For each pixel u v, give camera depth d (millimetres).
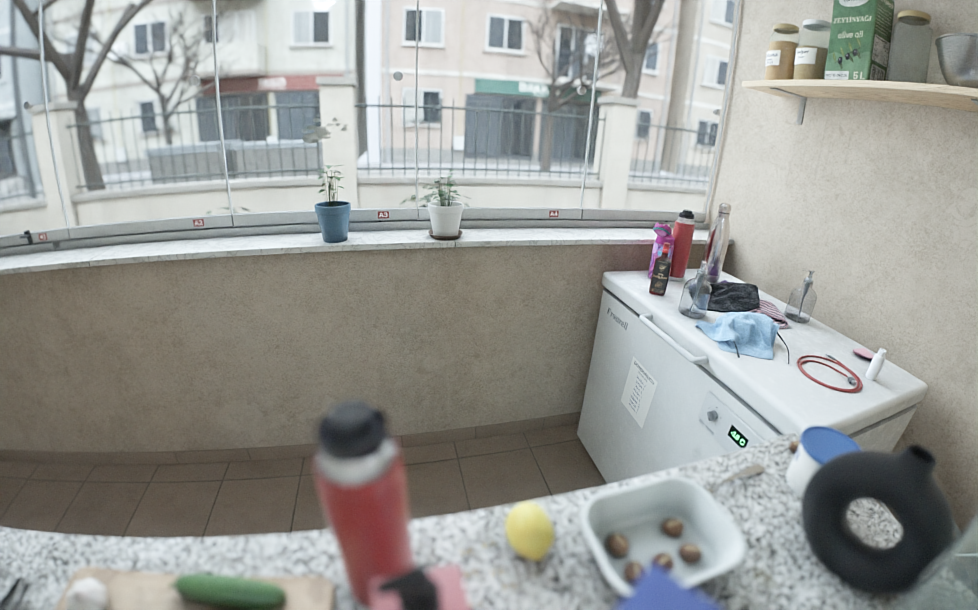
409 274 1421
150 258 1078
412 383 1611
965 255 774
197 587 329
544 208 1559
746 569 428
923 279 898
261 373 1423
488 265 1486
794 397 788
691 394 1054
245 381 1419
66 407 1244
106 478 1323
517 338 1651
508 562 447
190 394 1378
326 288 1362
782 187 1370
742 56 1456
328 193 1219
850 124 1068
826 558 411
